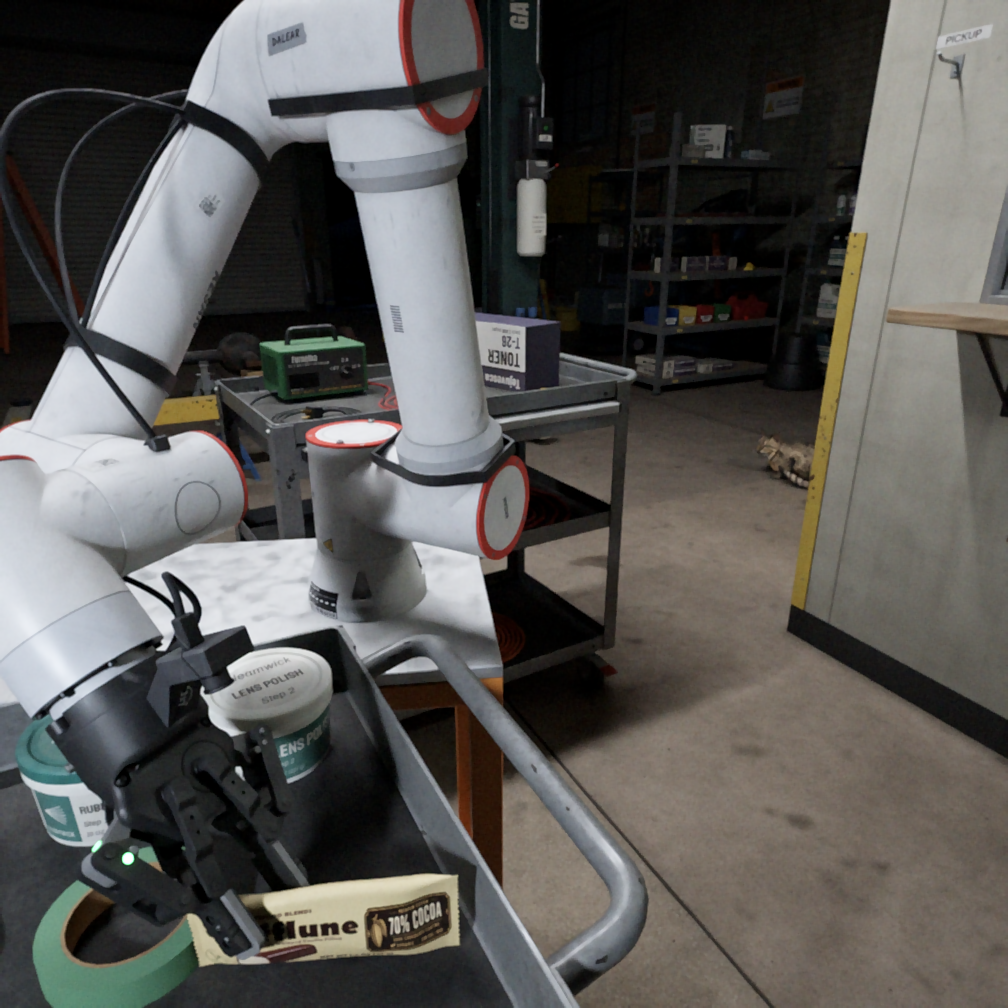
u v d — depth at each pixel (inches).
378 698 24.73
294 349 66.43
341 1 21.87
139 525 18.85
